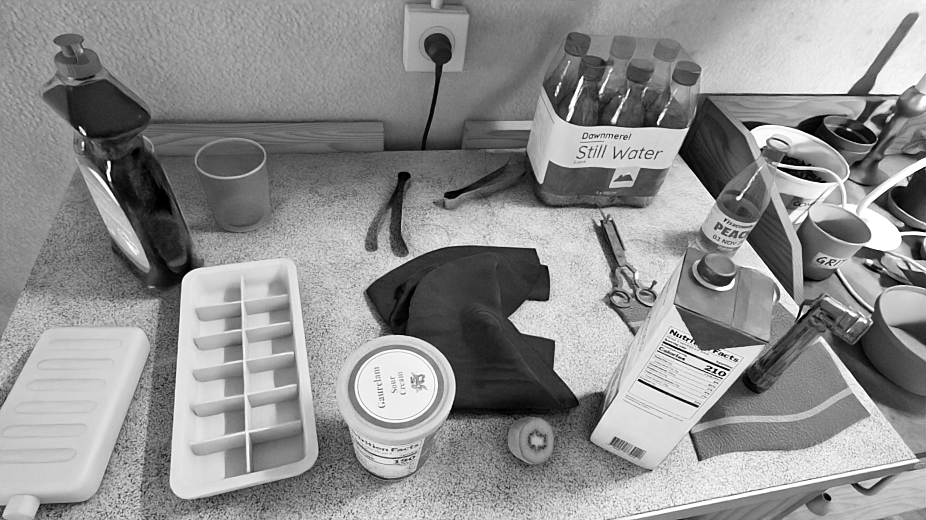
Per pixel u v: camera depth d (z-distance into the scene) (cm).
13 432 45.1
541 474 51.8
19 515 42.1
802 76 97.1
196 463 47.9
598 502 50.6
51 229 65.1
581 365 61.1
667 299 41.8
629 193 79.9
